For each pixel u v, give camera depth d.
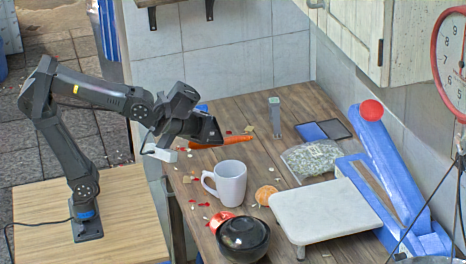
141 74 2.434
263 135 2.298
